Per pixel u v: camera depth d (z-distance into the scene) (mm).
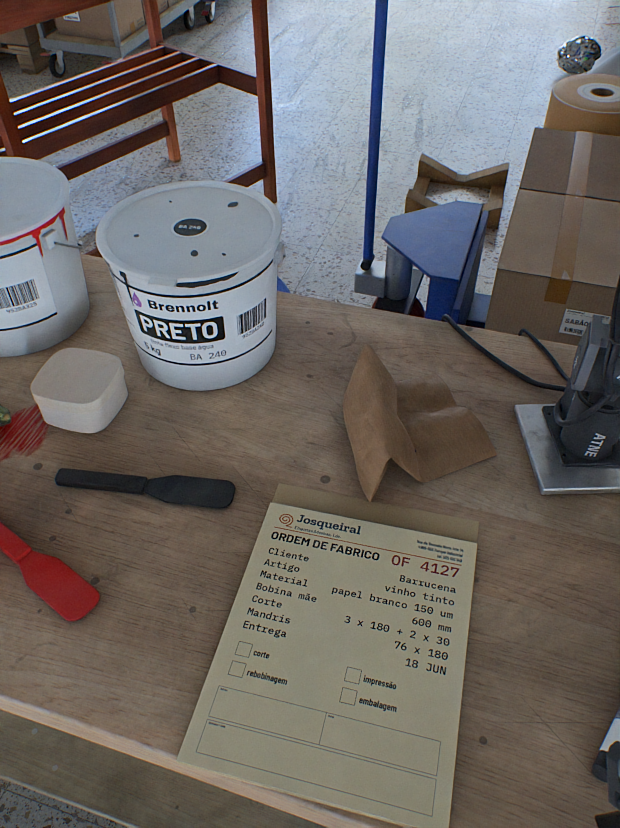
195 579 774
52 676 701
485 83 3992
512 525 818
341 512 832
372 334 1062
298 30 4637
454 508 836
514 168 3301
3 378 1005
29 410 959
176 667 705
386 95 3902
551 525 817
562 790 624
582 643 718
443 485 860
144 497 853
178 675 700
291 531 807
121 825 1422
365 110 3771
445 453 882
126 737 660
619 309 686
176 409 957
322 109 3788
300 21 4756
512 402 958
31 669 706
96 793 1259
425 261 1987
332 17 4803
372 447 811
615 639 720
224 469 882
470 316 2404
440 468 872
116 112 2603
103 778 1276
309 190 3189
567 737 655
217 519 829
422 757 637
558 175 1962
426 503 841
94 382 914
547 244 1724
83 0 2074
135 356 1034
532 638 722
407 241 2059
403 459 804
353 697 675
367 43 4456
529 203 1860
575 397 837
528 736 656
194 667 705
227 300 873
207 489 851
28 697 687
